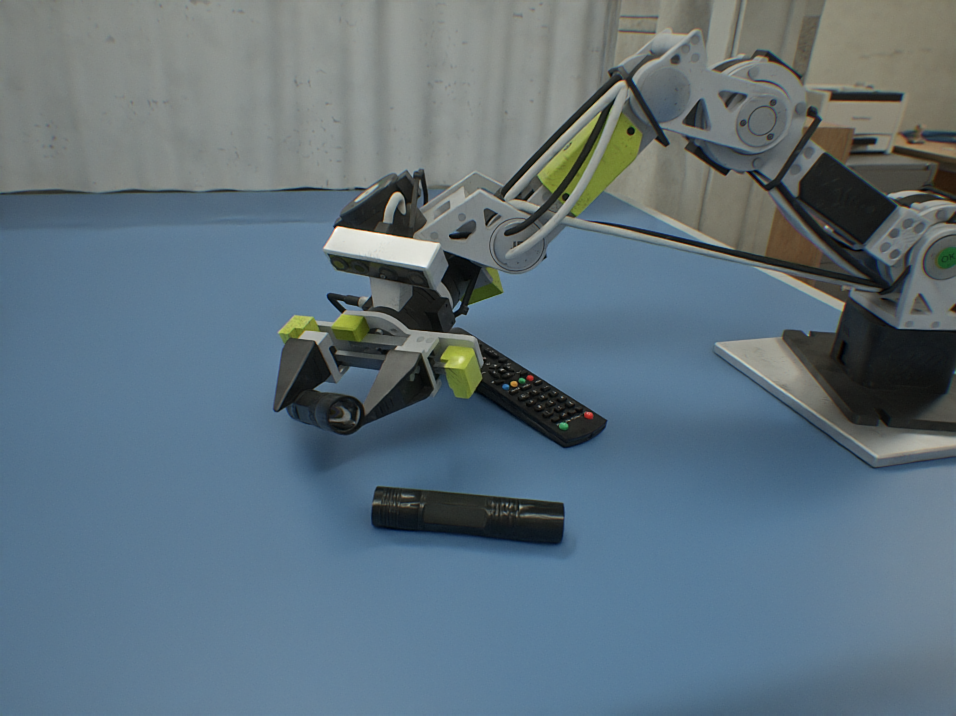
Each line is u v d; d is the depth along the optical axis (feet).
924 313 1.970
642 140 1.758
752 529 1.561
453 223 1.794
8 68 3.730
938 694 1.194
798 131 1.768
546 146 1.731
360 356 1.785
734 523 1.577
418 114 4.344
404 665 1.194
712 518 1.590
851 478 1.760
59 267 2.876
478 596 1.343
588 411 1.923
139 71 3.852
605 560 1.449
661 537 1.522
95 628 1.237
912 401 2.001
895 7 9.808
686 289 2.979
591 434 1.856
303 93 4.156
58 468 1.651
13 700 1.107
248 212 3.782
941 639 1.303
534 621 1.293
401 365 1.604
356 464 1.716
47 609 1.271
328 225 3.625
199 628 1.246
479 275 2.044
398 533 1.495
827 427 1.937
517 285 2.931
